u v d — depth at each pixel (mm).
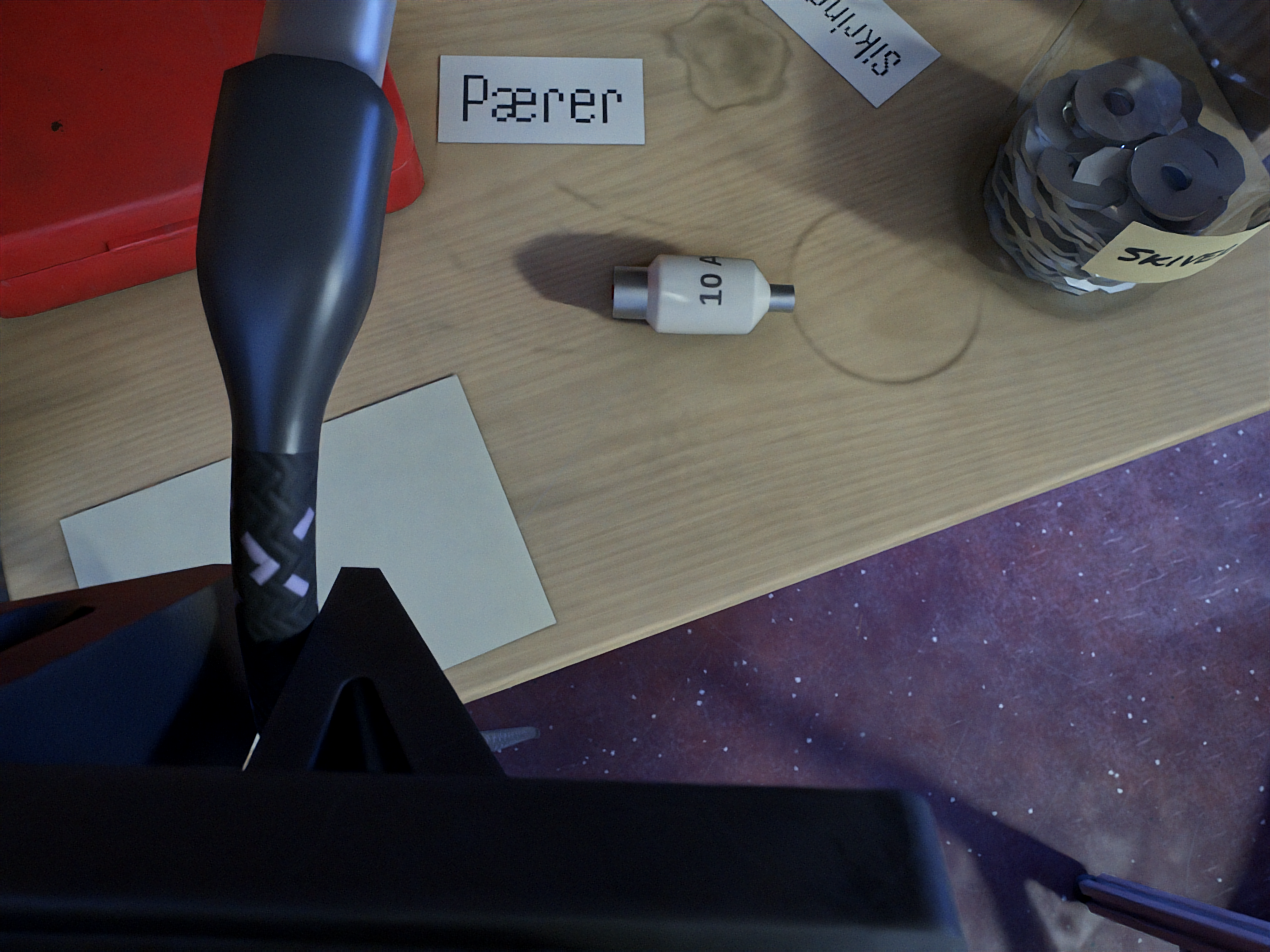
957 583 1183
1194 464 1240
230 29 249
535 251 278
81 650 70
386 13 89
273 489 84
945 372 276
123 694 76
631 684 1130
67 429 257
